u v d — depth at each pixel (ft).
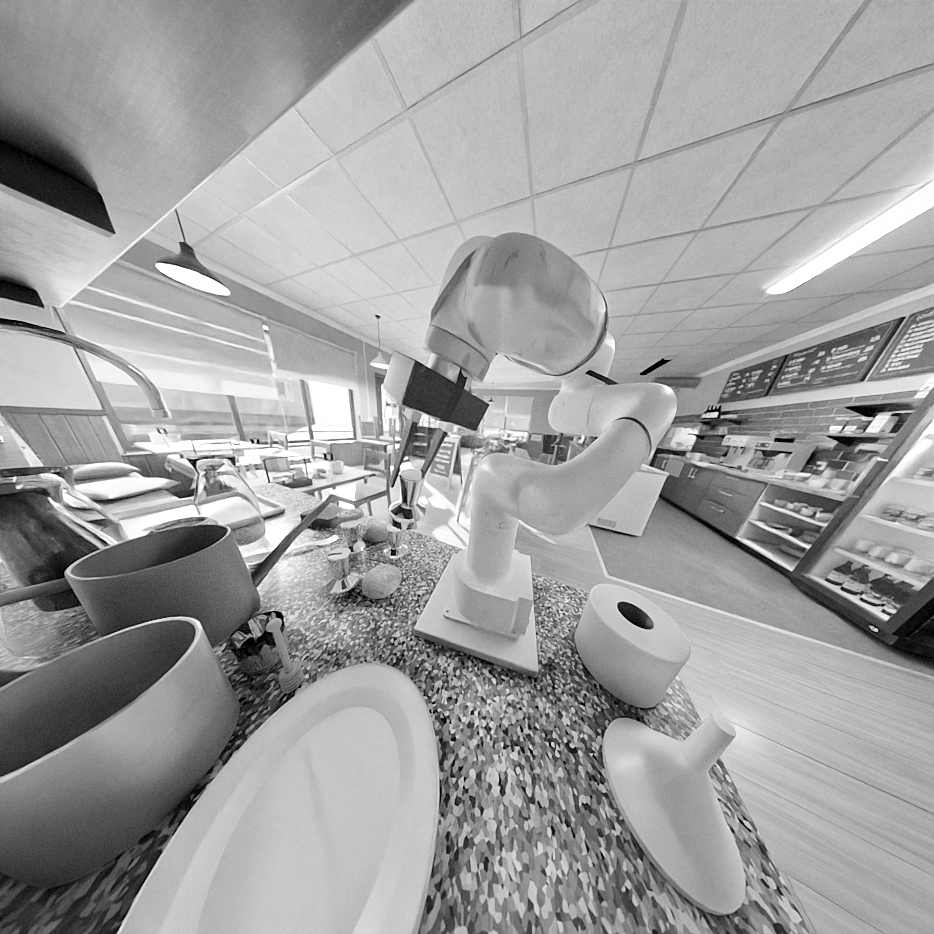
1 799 0.340
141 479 5.027
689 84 2.827
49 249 0.833
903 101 2.813
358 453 14.705
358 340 13.048
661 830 0.515
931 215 4.080
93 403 5.990
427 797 0.522
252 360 8.761
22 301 1.176
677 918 0.454
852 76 2.660
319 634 0.964
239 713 0.687
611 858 0.512
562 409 1.064
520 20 2.484
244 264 7.300
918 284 5.691
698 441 13.492
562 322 0.536
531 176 4.011
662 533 8.393
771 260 5.356
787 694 3.233
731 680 3.358
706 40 2.507
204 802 0.487
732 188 3.929
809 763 2.536
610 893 0.473
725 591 5.386
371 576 1.201
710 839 0.484
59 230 0.727
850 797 2.310
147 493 5.033
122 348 6.165
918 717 3.087
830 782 2.403
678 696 0.849
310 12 0.287
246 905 0.406
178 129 0.424
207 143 0.443
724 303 7.140
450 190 4.383
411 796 0.527
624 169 3.782
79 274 0.997
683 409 15.844
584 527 8.320
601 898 0.467
